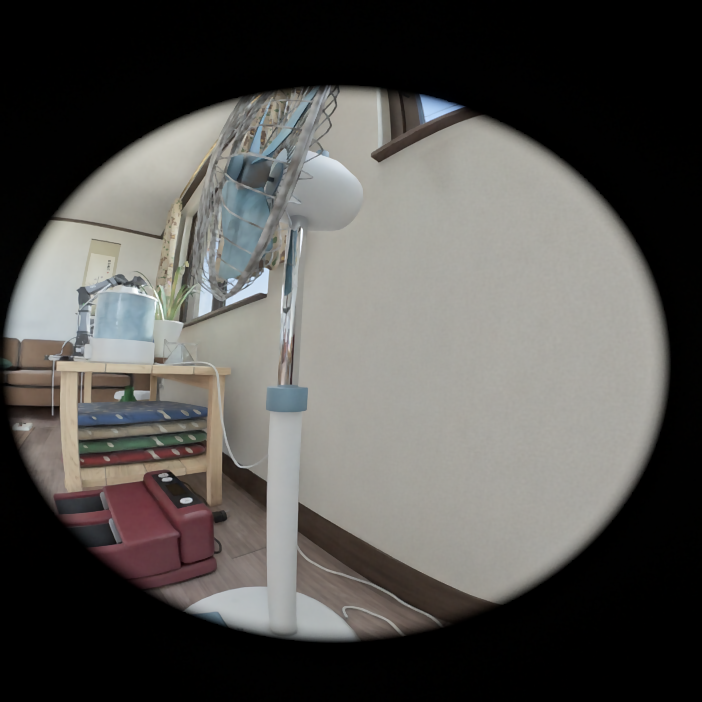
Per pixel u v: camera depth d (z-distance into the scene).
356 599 0.508
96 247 2.622
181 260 2.234
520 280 0.404
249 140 0.960
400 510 0.537
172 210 2.141
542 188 0.373
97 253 2.635
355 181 0.376
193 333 1.693
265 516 0.855
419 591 0.476
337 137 0.758
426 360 0.518
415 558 0.500
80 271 2.548
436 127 0.495
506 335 0.418
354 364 0.656
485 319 0.443
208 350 1.452
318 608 0.440
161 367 0.785
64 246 2.415
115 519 0.528
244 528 0.775
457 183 0.481
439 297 0.505
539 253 0.383
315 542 0.715
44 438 1.411
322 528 0.698
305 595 0.481
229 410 1.197
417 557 0.497
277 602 0.349
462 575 0.428
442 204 0.504
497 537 0.398
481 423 0.438
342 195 0.364
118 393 1.873
